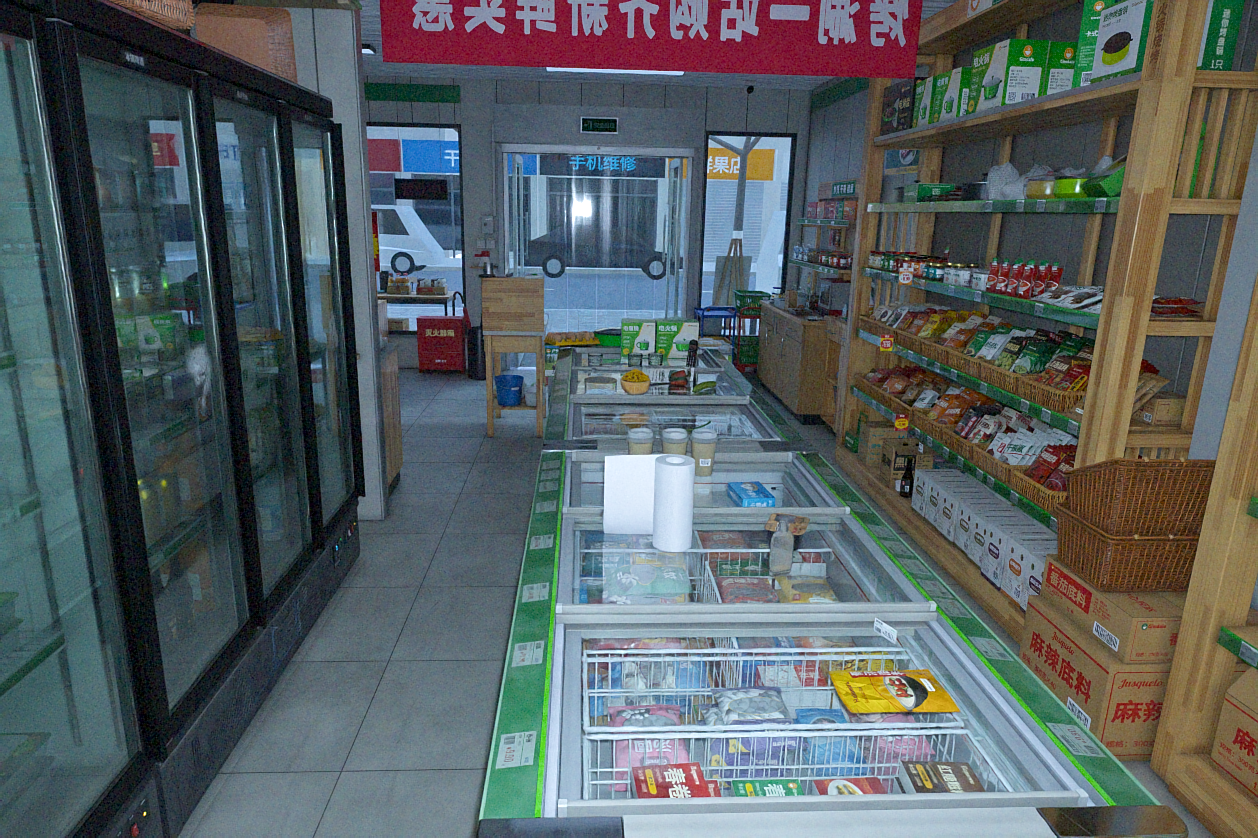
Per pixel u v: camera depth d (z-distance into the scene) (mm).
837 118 7046
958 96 3919
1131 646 2392
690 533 1975
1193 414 2774
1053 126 3675
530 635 1569
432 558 3821
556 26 3935
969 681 1485
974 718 1441
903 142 4620
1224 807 2154
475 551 3909
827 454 5621
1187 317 2760
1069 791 1157
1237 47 2744
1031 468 3297
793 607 1674
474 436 5876
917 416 4262
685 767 1364
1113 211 2697
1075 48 3437
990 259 4314
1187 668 2314
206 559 2569
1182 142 2635
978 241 4525
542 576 1819
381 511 4266
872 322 4921
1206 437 2640
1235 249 2529
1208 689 2283
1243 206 2500
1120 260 2615
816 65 4043
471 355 7776
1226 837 2150
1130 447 2790
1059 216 3760
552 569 1849
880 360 5424
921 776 1354
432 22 3902
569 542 2001
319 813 2205
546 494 2349
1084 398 2927
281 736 2520
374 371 4068
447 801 2260
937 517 3946
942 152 4960
